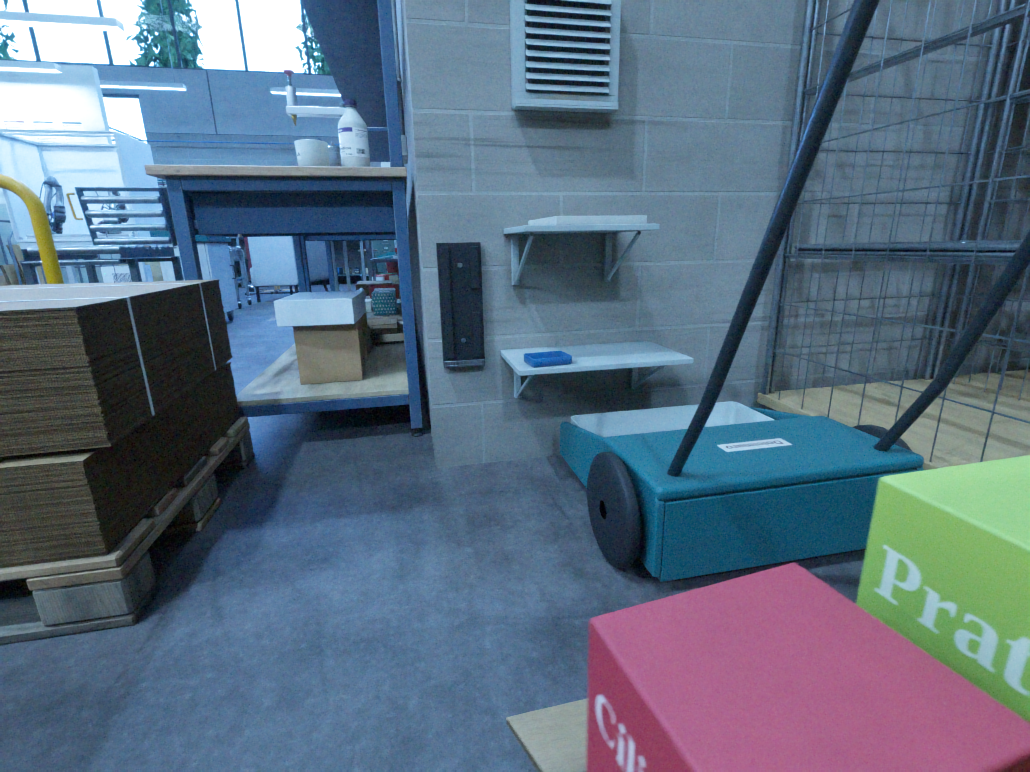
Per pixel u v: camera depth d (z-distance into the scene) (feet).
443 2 4.158
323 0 4.908
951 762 0.347
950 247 3.624
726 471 3.259
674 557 3.197
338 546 3.861
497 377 5.083
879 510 0.549
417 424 6.019
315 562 3.670
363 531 4.058
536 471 5.069
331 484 4.873
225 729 2.405
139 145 15.151
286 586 3.415
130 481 3.270
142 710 2.513
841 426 3.999
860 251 4.360
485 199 4.622
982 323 2.831
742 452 3.545
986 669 0.457
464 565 3.603
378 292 12.298
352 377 6.275
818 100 1.933
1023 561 0.422
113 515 3.071
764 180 5.142
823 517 3.375
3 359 2.666
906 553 0.523
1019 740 0.361
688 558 3.223
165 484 3.718
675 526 3.137
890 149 5.349
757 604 0.500
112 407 2.959
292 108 5.645
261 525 4.174
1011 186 5.789
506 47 4.340
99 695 2.603
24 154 14.666
